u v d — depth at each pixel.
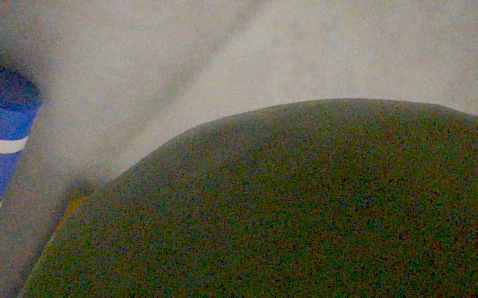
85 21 0.255
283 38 0.257
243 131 0.094
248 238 0.080
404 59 0.259
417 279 0.074
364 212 0.079
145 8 0.253
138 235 0.086
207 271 0.079
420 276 0.074
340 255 0.077
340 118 0.092
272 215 0.081
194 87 0.263
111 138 0.270
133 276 0.083
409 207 0.079
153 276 0.082
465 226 0.078
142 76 0.262
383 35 0.256
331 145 0.087
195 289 0.079
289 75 0.262
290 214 0.081
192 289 0.079
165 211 0.087
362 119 0.091
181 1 0.253
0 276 0.291
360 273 0.075
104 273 0.085
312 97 0.265
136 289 0.082
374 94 0.264
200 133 0.097
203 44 0.258
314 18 0.254
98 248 0.089
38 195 0.279
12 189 0.278
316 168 0.084
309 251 0.077
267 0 0.252
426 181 0.082
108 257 0.087
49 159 0.273
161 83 0.263
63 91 0.264
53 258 0.095
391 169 0.083
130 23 0.255
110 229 0.090
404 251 0.076
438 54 0.259
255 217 0.082
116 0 0.253
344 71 0.261
